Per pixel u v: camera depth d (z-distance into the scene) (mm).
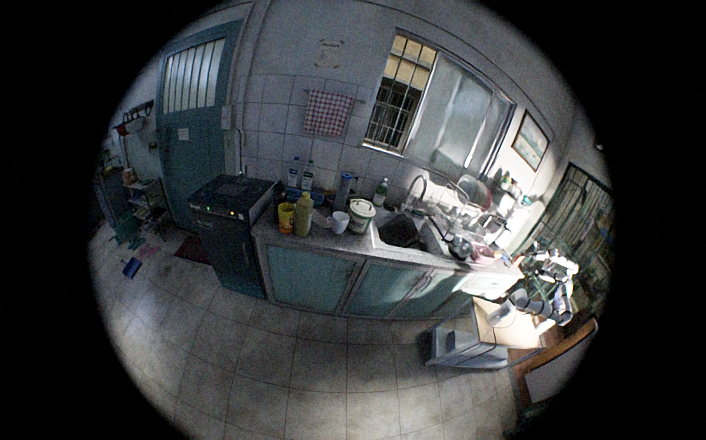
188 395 418
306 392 787
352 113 881
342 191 891
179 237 1364
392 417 712
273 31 479
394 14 423
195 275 1152
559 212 1227
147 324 586
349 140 992
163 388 326
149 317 638
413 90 2481
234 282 1079
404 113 2882
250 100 773
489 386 861
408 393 878
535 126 708
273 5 324
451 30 431
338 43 587
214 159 1013
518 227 1407
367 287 1005
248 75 653
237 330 974
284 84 738
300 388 800
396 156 1078
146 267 909
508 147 904
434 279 972
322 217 928
